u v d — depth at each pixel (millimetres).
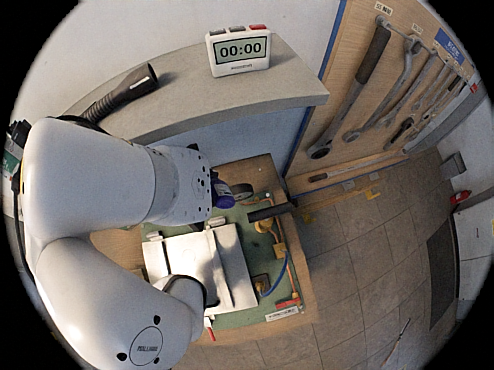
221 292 512
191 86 191
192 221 204
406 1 95
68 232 57
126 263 564
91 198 68
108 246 583
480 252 606
